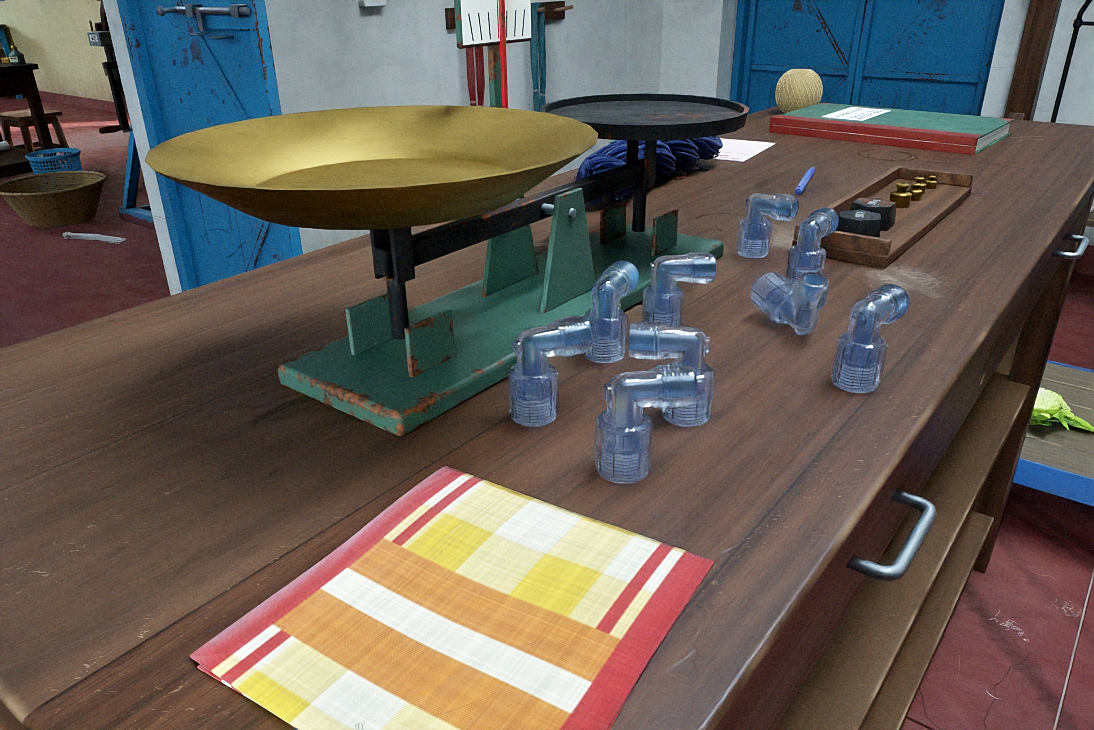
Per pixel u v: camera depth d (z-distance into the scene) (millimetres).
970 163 1120
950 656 1498
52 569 380
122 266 3604
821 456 457
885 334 606
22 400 533
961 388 575
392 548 384
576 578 363
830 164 1128
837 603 534
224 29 1895
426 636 333
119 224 4221
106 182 5097
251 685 312
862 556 561
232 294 705
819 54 3864
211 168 489
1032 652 1503
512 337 573
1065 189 984
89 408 522
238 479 445
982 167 1097
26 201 4064
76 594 364
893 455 457
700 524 403
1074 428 1816
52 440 486
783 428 485
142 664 326
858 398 517
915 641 1346
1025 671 1463
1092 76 3074
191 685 316
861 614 986
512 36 601
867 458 454
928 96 3643
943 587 1461
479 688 308
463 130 579
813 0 3791
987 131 1199
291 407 519
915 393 522
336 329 632
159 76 2108
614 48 3784
